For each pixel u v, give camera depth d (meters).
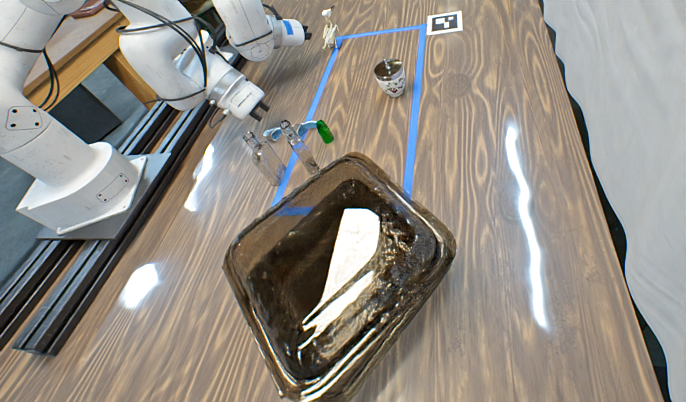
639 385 0.365
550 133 0.607
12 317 0.584
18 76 0.593
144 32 0.581
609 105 0.450
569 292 0.437
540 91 0.679
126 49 0.578
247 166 0.724
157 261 0.613
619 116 0.425
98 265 0.599
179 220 0.666
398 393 0.407
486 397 0.386
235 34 0.713
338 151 0.695
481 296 0.457
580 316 0.417
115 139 2.223
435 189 0.585
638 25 0.349
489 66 0.763
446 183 0.588
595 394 0.368
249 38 0.728
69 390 0.498
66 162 0.603
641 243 0.374
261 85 0.918
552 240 0.485
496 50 0.795
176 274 0.586
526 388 0.384
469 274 0.480
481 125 0.656
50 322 0.534
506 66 0.751
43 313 0.547
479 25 0.876
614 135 0.449
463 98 0.715
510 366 0.400
